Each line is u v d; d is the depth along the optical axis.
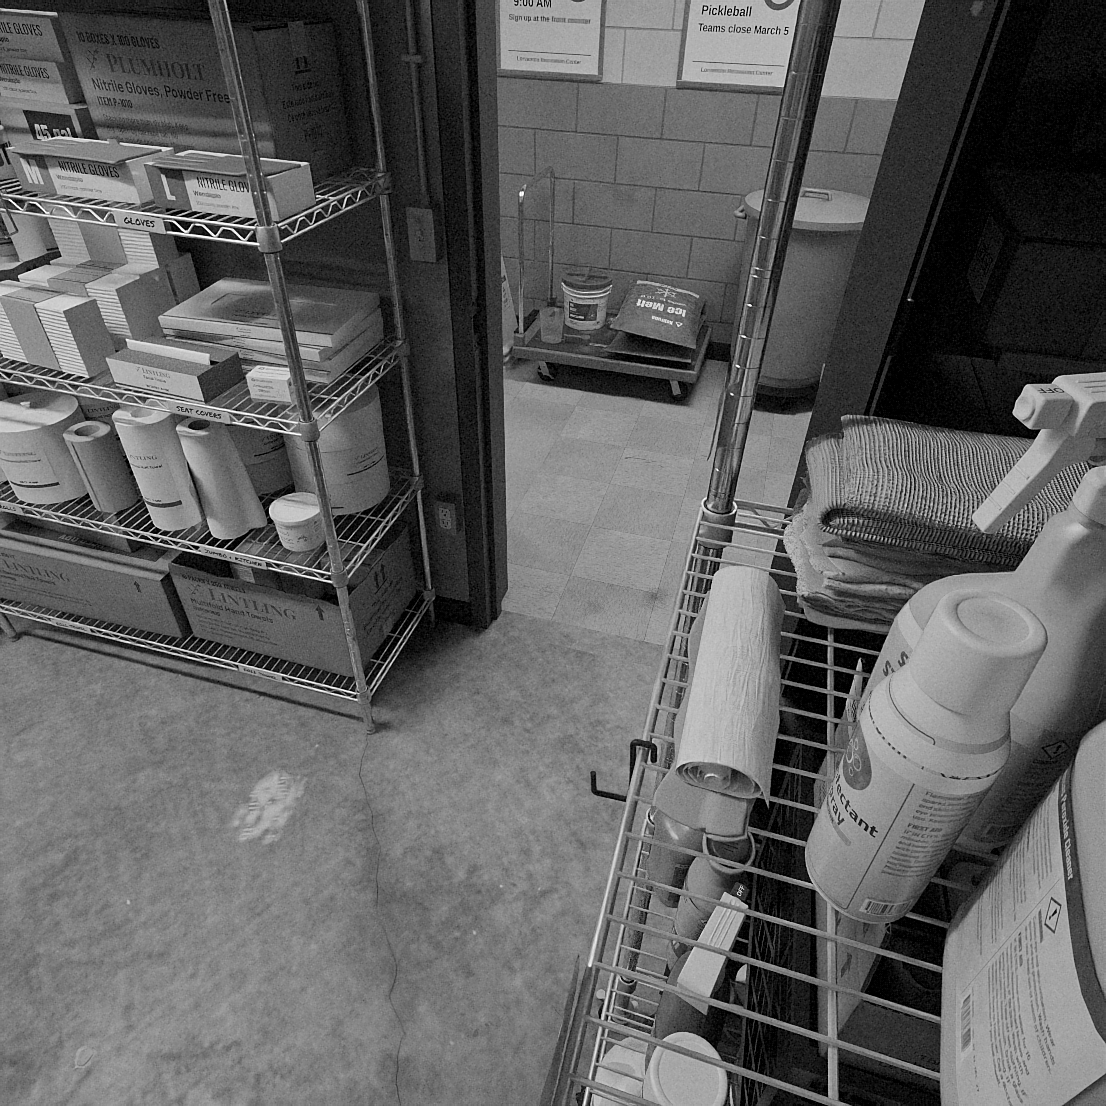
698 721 0.478
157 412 1.659
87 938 1.617
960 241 0.969
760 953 0.835
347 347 1.604
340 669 1.962
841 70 3.136
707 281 3.786
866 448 0.581
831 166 3.345
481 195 1.616
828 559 0.581
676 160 3.502
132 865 1.743
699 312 3.645
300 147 1.385
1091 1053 0.245
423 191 1.574
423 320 1.781
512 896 1.704
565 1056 0.357
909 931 0.598
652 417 3.499
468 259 1.659
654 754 0.493
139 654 2.255
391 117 1.528
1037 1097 0.271
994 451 0.580
